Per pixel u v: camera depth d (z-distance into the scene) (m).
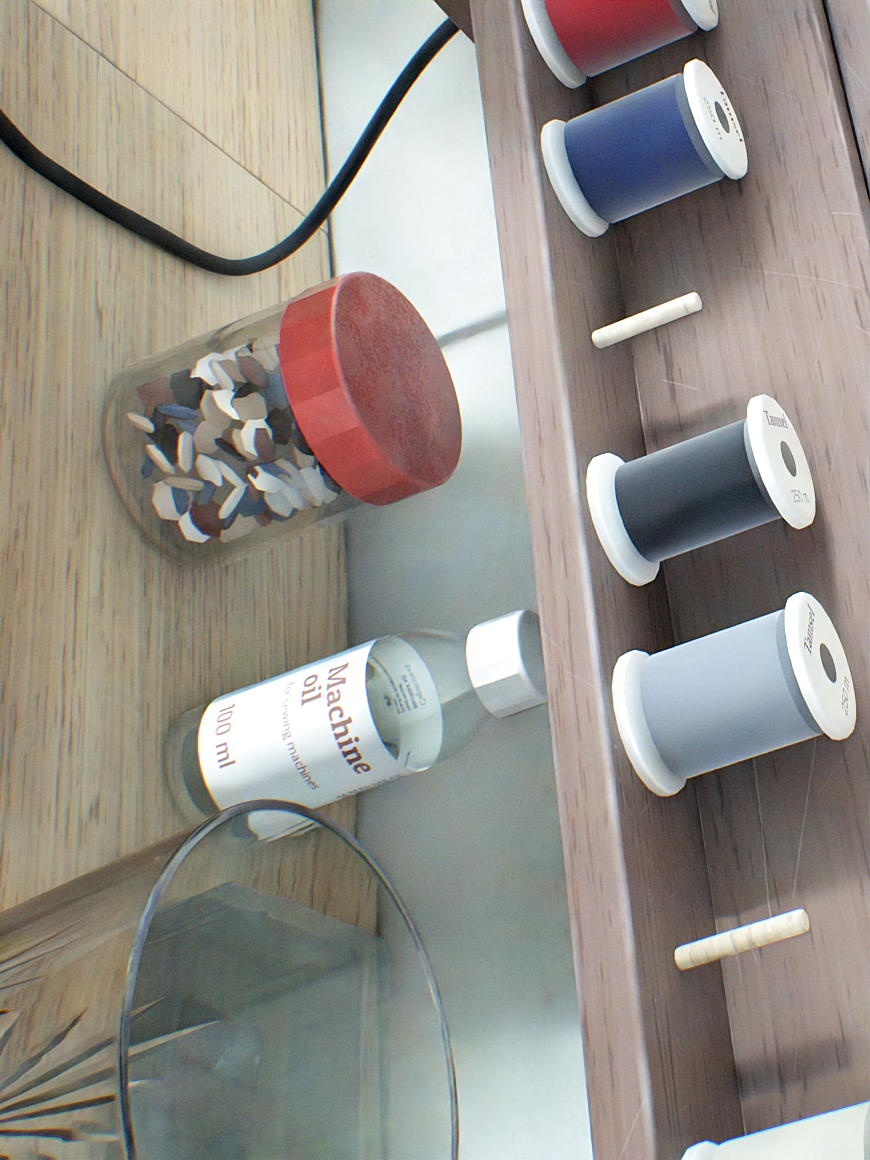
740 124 0.530
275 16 0.810
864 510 0.462
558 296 0.477
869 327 0.484
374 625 0.696
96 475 0.592
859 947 0.417
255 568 0.652
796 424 0.480
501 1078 0.602
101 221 0.641
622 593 0.449
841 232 0.500
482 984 0.618
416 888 0.643
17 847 0.511
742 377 0.493
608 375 0.490
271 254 0.714
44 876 0.516
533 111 0.507
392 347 0.608
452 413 0.631
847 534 0.461
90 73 0.667
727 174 0.499
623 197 0.503
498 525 0.693
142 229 0.653
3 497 0.551
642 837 0.413
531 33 0.527
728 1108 0.408
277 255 0.715
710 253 0.515
